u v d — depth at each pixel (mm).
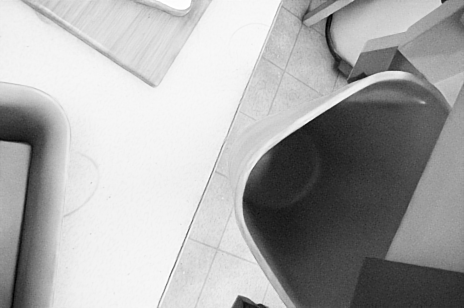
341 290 124
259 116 1375
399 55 109
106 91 415
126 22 416
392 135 129
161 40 432
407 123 118
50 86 391
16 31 382
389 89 108
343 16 1474
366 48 120
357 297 67
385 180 148
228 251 1274
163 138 439
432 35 102
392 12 1269
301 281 128
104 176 407
